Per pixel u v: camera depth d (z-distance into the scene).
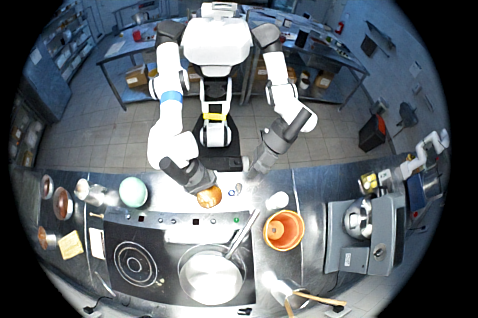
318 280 0.471
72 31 1.624
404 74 1.304
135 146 1.660
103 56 1.084
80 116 1.794
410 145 1.456
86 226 0.488
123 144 1.657
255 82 1.929
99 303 0.267
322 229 0.587
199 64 0.630
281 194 0.591
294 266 0.513
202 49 0.547
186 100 1.980
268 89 0.645
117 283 0.349
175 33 0.498
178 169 0.376
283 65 0.606
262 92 1.858
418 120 1.201
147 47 1.101
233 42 0.528
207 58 0.598
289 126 0.415
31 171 0.509
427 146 1.027
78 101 1.934
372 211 0.391
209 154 1.503
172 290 0.386
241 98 1.919
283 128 0.442
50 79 1.206
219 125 1.031
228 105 0.933
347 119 2.110
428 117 0.950
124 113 1.848
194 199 0.622
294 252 0.543
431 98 0.800
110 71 2.273
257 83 1.924
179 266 0.436
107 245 0.420
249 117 1.927
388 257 0.225
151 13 3.130
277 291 0.410
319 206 0.635
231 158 1.455
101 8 2.190
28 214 0.419
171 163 0.349
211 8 0.401
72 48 1.777
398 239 0.238
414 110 1.241
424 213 0.513
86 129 1.701
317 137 1.890
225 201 0.628
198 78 1.820
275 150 0.471
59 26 1.032
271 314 0.389
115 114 1.835
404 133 1.600
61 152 1.492
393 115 1.850
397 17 0.820
